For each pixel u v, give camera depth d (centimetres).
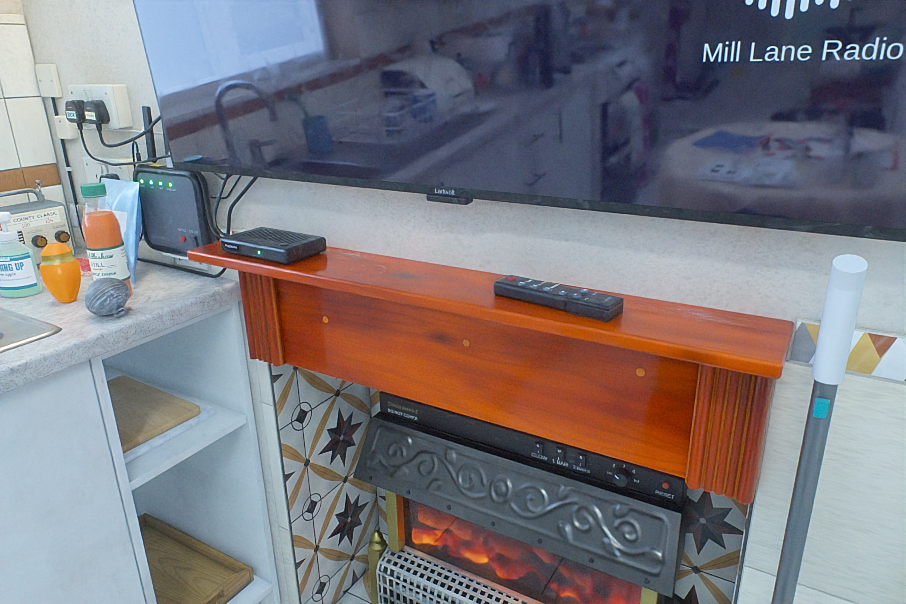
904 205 65.0
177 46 108.8
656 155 75.5
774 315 82.6
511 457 135.1
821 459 74.3
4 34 141.3
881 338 76.6
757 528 91.9
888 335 76.1
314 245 111.0
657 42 70.8
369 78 91.7
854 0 60.8
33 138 149.7
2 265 123.5
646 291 90.3
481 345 103.6
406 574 158.0
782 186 70.0
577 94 77.5
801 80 65.4
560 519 127.2
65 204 158.2
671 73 71.3
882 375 77.7
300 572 157.8
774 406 85.4
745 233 81.4
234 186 126.1
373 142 95.7
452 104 86.6
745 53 67.0
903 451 79.1
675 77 71.2
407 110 90.6
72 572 113.9
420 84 87.9
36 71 146.9
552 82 78.5
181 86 112.1
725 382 83.6
